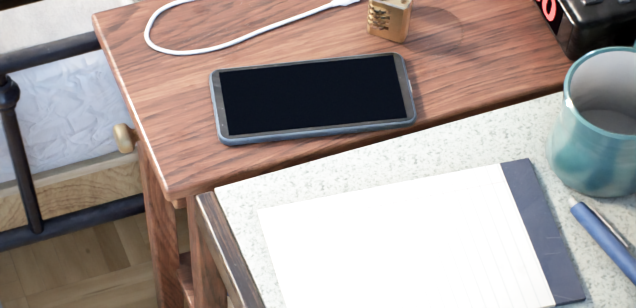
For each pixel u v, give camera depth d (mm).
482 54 1346
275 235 1224
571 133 1210
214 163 1284
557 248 1226
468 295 1203
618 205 1253
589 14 1294
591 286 1216
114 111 1659
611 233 1227
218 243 1226
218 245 1225
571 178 1246
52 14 1567
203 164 1284
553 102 1300
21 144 1559
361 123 1297
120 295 2036
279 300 1202
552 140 1251
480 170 1259
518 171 1259
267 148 1293
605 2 1301
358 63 1326
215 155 1288
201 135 1297
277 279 1211
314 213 1235
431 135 1280
